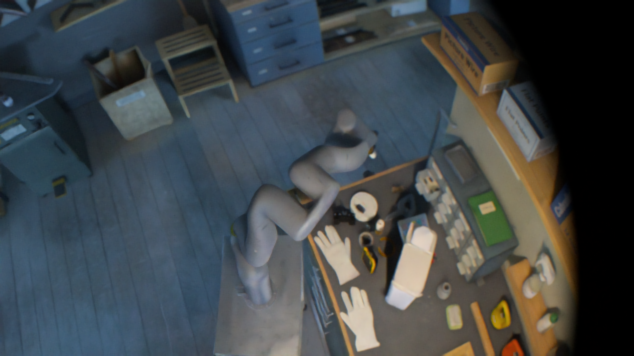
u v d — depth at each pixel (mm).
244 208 2677
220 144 2899
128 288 2884
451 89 2104
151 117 3058
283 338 1481
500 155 896
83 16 2588
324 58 2576
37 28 2889
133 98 2877
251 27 2327
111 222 3108
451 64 781
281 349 1472
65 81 3380
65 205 3346
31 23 2842
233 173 2786
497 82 660
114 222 3096
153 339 2693
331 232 1521
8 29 2862
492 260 1002
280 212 1063
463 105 1016
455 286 1207
